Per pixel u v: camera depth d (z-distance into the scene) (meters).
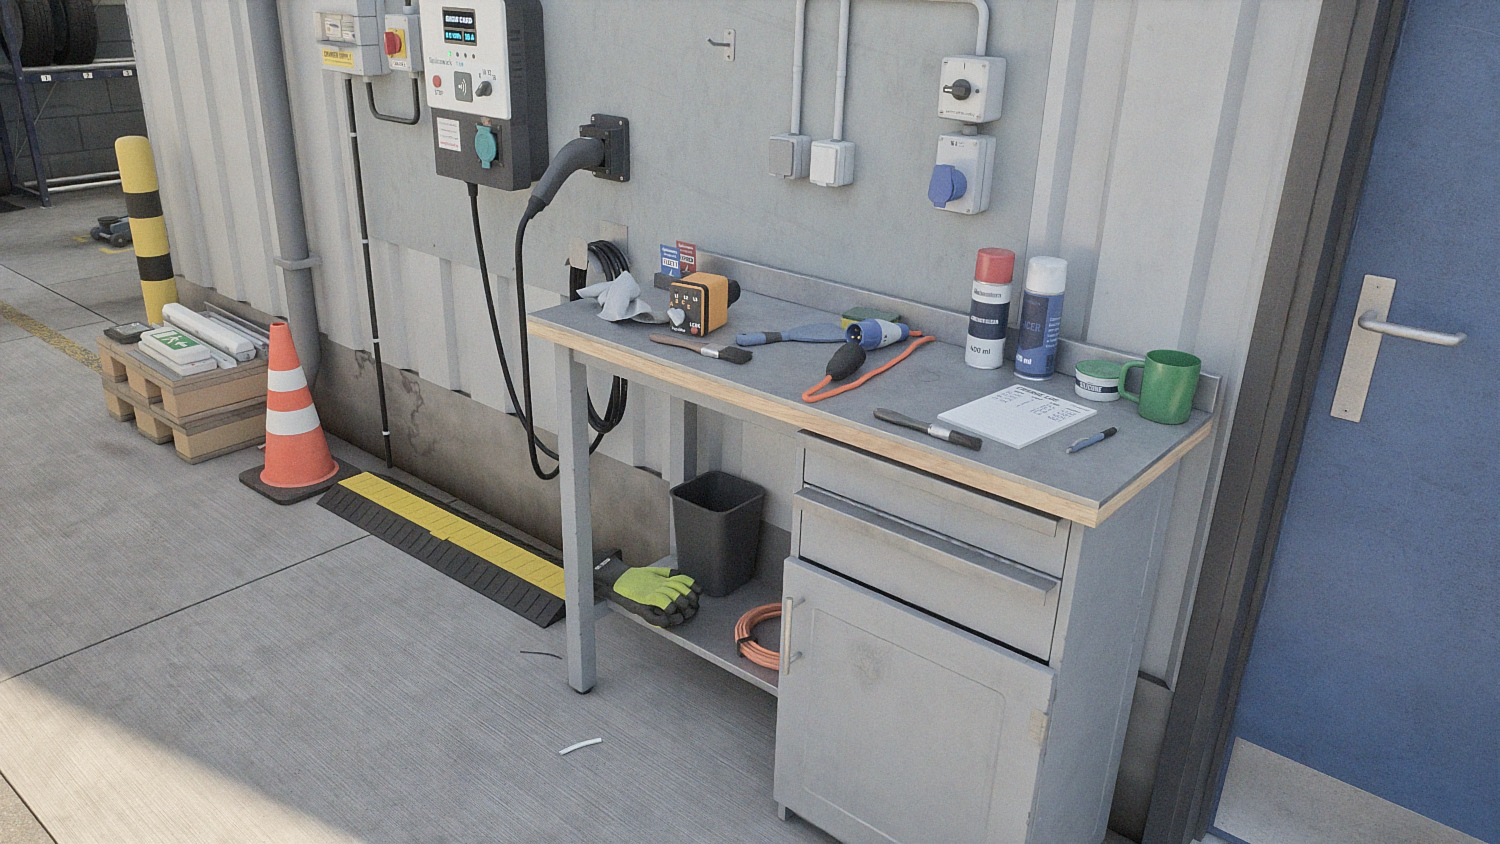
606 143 2.411
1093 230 1.835
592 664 2.460
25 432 3.699
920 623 1.736
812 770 2.004
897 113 1.985
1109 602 1.713
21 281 5.312
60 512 3.192
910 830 1.884
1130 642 1.867
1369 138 1.584
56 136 7.194
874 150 2.039
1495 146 1.514
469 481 3.271
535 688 2.492
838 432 1.708
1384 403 1.699
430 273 3.094
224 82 3.548
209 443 3.525
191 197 3.952
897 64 1.957
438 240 3.021
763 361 1.918
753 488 2.473
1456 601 1.712
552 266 2.736
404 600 2.812
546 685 2.503
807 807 2.040
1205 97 1.641
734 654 2.253
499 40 2.434
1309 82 1.535
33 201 6.919
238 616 2.725
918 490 1.689
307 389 3.321
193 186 3.938
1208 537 1.821
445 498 3.335
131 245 5.980
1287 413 1.714
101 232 6.046
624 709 2.431
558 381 2.193
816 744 1.977
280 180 3.315
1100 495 1.469
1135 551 1.744
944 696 1.749
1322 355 1.728
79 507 3.223
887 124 2.005
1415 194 1.593
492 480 3.189
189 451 3.482
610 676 2.541
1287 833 2.007
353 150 3.084
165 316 3.855
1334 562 1.816
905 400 1.766
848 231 2.129
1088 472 1.535
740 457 2.531
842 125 2.068
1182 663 1.917
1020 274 1.919
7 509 3.200
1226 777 2.055
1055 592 1.581
